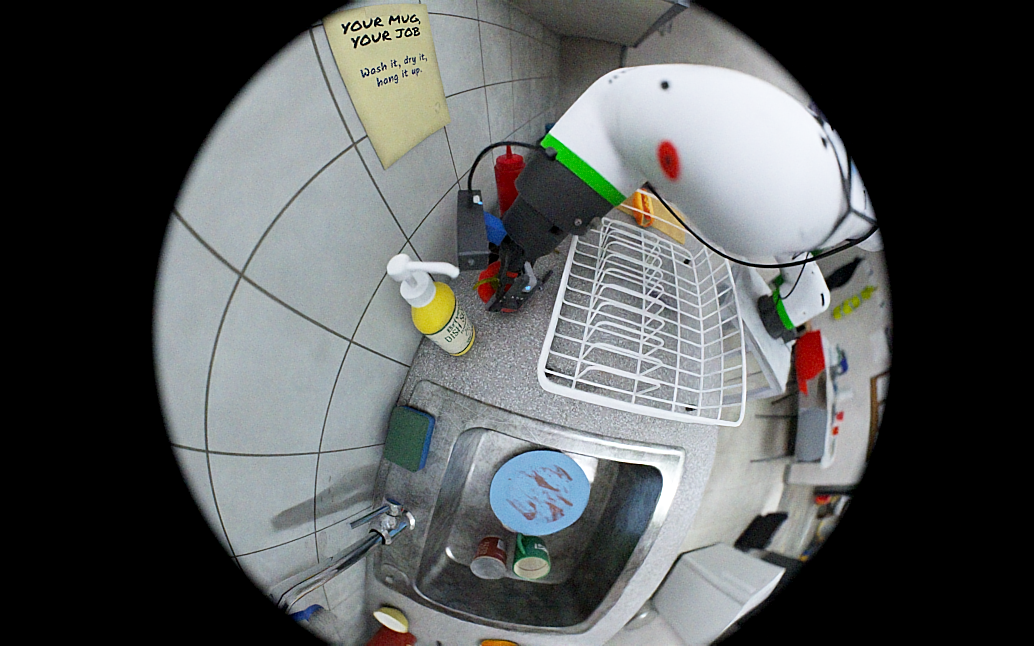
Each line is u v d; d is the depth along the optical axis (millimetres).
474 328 355
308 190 83
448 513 315
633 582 160
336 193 112
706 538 648
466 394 316
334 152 86
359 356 208
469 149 273
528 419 298
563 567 298
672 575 519
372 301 211
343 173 108
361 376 216
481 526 355
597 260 380
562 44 290
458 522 357
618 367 327
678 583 408
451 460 289
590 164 127
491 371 329
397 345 283
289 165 54
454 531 345
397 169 167
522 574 243
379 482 253
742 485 774
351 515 174
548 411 305
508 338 348
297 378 119
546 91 436
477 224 194
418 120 147
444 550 313
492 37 109
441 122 181
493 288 317
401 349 295
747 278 409
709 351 329
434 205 262
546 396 314
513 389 318
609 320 357
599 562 246
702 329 322
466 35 80
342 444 182
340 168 102
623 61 288
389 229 200
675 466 254
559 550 324
